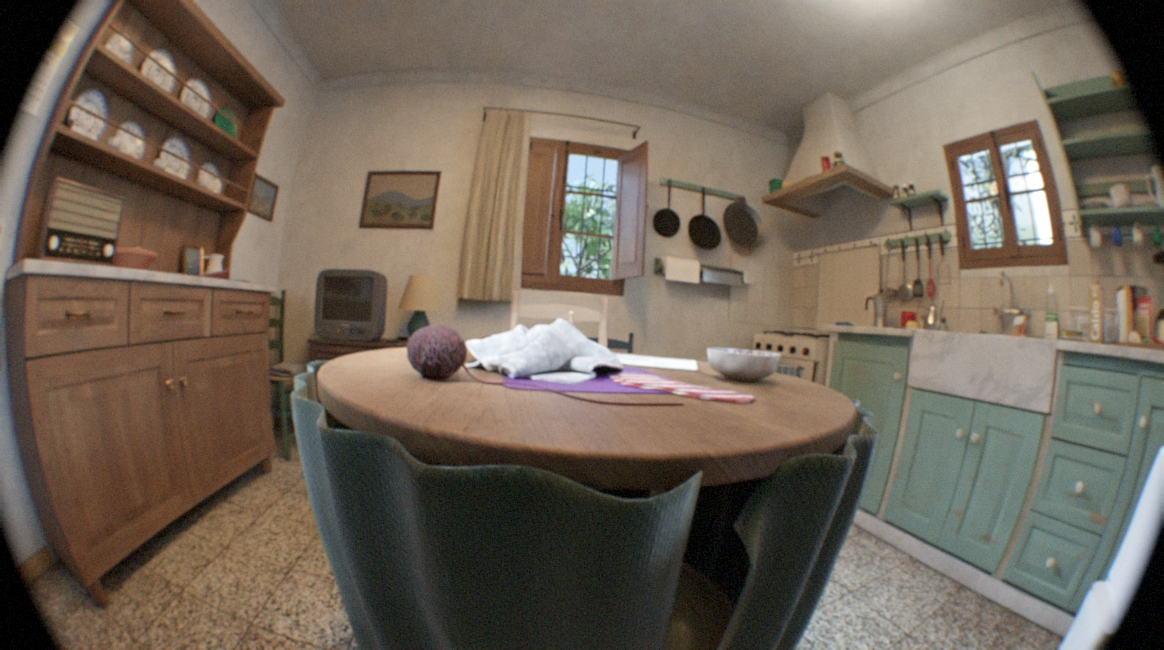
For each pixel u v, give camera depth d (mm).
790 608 289
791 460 274
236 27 827
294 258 2033
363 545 284
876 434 341
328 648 583
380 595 293
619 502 214
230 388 1120
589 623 237
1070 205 476
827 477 268
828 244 2297
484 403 372
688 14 1462
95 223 344
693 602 800
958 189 1186
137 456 527
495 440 262
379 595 292
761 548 276
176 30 416
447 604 247
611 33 1721
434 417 302
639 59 1961
